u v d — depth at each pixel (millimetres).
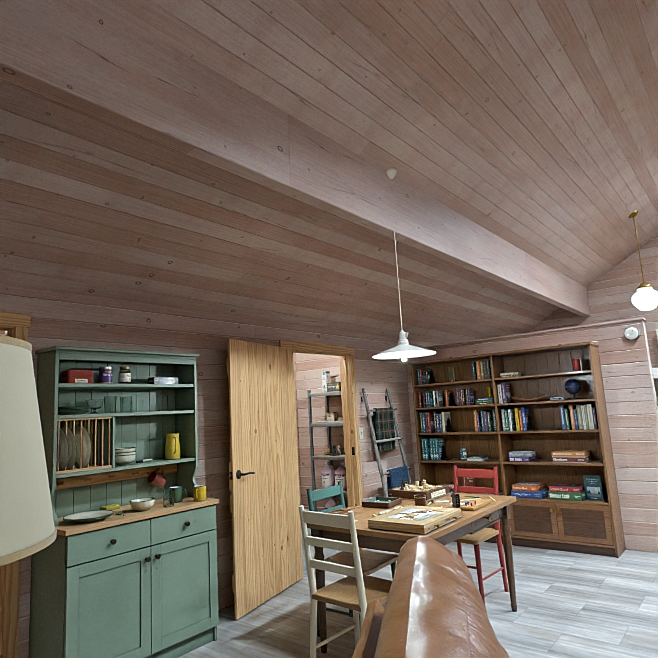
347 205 3283
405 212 3866
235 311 4321
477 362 5554
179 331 3928
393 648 813
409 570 1177
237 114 2630
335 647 3128
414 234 3928
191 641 3196
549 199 5190
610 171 5287
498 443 5599
